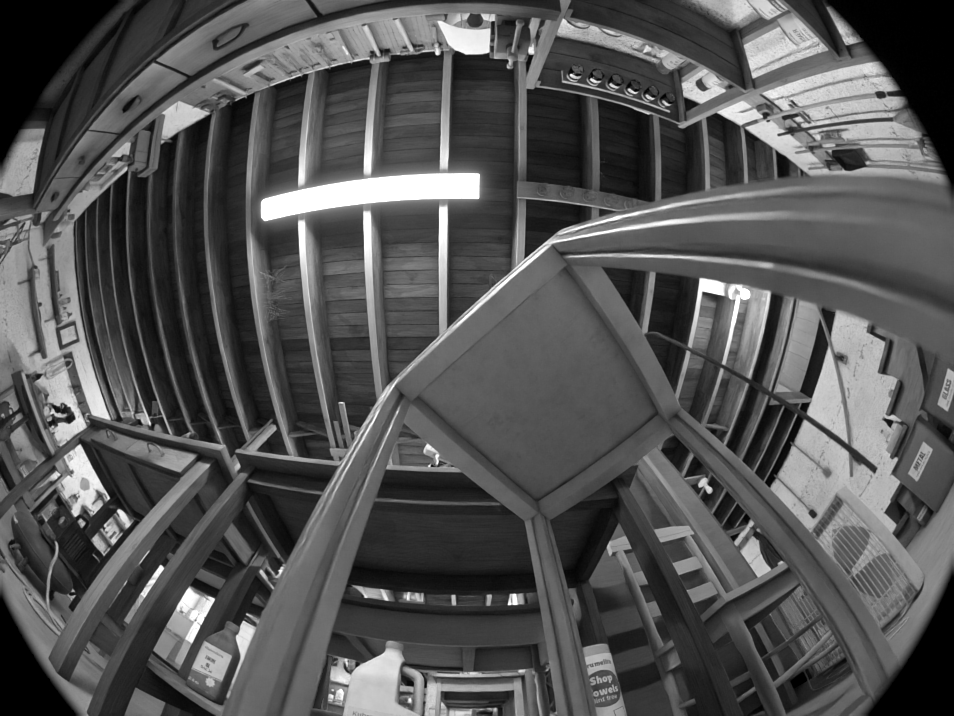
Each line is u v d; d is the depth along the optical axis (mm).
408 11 297
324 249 1563
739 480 294
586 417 504
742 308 1680
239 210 1403
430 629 808
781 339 1593
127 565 272
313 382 1905
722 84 667
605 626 751
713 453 358
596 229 230
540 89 1178
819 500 1502
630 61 787
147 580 556
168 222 1341
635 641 669
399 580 843
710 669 219
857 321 1151
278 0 165
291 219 1469
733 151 1131
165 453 628
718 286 1479
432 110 1244
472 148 1350
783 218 55
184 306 1462
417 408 454
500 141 1332
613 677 389
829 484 1414
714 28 321
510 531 784
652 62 766
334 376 1880
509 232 1550
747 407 2010
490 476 506
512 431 513
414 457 2150
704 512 1180
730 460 320
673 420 459
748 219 72
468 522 765
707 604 717
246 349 1795
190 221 1343
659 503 1297
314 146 1219
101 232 1096
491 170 1404
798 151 776
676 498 1156
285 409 1852
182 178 1125
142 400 1764
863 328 1085
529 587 828
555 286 416
